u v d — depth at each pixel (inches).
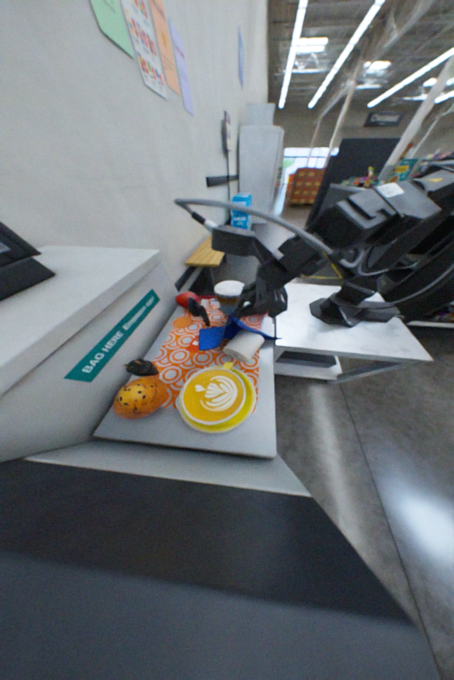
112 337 11.31
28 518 4.05
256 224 146.09
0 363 6.19
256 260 86.14
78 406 9.51
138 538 3.79
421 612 17.26
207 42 46.34
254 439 10.17
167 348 15.18
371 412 31.71
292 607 2.78
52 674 2.38
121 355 12.36
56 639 2.56
